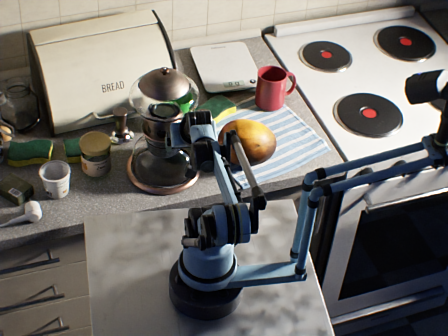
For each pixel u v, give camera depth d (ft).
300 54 8.003
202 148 5.128
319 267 8.161
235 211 4.435
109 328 5.523
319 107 7.458
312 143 7.098
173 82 6.060
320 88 7.658
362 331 9.331
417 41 8.269
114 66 7.001
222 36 8.097
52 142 6.951
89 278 5.818
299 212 5.308
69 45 6.999
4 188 6.400
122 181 6.664
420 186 7.548
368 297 8.625
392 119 7.355
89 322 7.447
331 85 7.701
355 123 7.285
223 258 5.335
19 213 6.354
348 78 7.794
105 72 6.972
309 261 6.038
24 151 6.733
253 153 6.619
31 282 6.791
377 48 8.179
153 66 7.097
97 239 6.082
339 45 8.130
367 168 7.089
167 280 5.845
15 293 6.818
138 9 7.563
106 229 6.157
